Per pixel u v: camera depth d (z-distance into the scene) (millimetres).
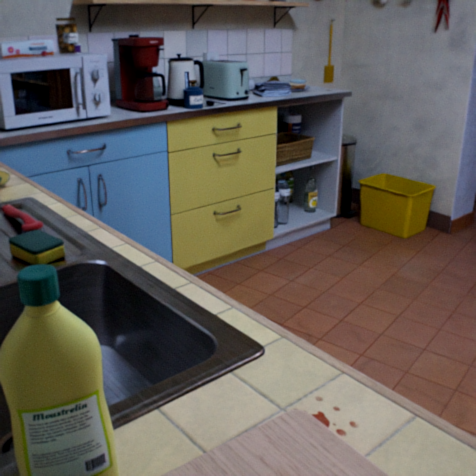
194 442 566
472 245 3352
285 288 2816
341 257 3176
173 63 2596
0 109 2051
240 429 585
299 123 3462
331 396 637
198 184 2695
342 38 3784
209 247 2866
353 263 3105
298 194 3732
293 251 3258
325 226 3572
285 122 3464
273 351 723
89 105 2255
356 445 562
